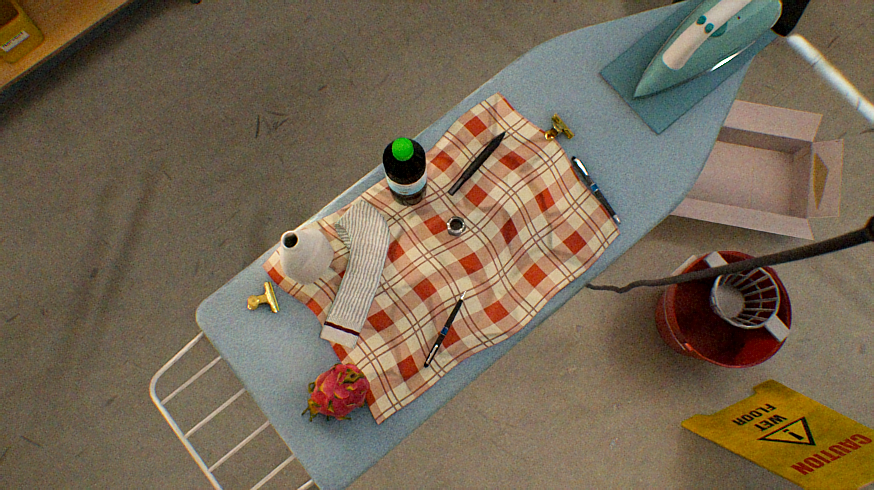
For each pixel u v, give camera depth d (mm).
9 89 1937
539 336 1947
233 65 2132
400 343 1073
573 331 1950
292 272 993
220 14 2170
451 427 1895
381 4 2175
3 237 2018
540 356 1935
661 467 1869
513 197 1124
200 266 1996
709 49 1099
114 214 2031
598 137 1146
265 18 2166
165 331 1956
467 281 1094
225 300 1091
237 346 1075
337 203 1124
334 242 1108
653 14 1194
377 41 2147
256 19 2165
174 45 2148
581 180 1130
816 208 1895
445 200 1122
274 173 2056
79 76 2127
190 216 2028
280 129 2086
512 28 2154
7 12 1917
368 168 2057
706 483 1860
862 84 2107
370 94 2109
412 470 1871
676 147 1142
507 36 2148
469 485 1862
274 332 1079
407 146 927
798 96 2100
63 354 1943
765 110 1939
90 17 1951
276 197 2040
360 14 2167
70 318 1965
